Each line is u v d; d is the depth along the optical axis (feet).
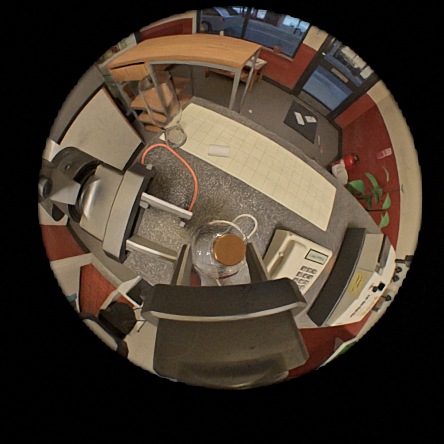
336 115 4.983
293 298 0.203
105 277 3.106
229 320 0.175
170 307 0.181
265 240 1.168
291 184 1.283
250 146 1.285
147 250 0.396
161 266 1.006
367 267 0.771
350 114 4.284
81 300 2.376
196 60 1.326
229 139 1.266
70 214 0.243
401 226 1.312
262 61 3.905
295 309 0.201
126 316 0.866
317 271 0.993
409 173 1.246
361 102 3.214
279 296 0.212
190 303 0.197
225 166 1.217
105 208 0.322
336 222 1.316
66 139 1.115
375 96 2.293
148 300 0.195
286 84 5.113
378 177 2.551
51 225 1.811
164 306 0.180
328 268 1.215
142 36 1.842
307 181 1.322
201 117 1.268
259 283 0.247
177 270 0.312
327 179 1.383
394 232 1.492
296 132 5.118
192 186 1.154
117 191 0.338
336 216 1.328
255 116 4.933
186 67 5.090
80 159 0.267
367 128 3.331
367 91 2.458
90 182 0.292
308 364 1.090
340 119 5.010
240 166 1.236
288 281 0.246
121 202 0.340
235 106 4.893
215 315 0.178
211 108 1.312
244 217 1.175
